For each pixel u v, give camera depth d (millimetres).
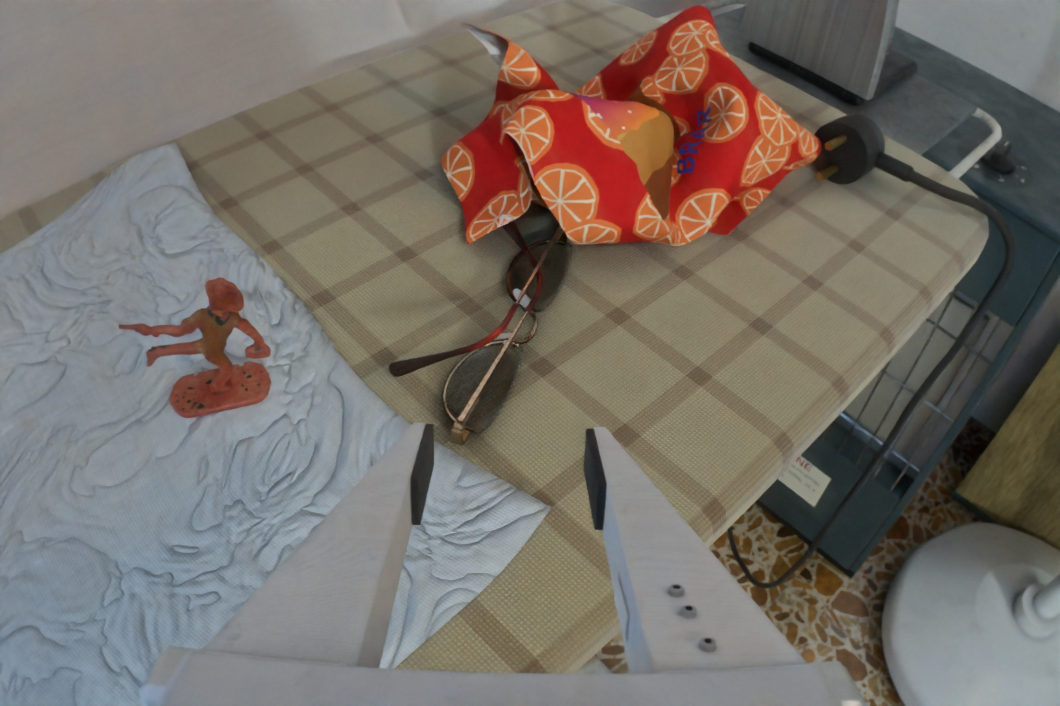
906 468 995
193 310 330
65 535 249
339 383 309
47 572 238
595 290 359
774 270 379
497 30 538
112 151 453
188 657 83
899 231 413
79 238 357
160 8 422
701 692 83
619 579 148
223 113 499
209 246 359
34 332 313
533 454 295
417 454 184
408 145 429
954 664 1038
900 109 540
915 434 1004
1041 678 994
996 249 766
